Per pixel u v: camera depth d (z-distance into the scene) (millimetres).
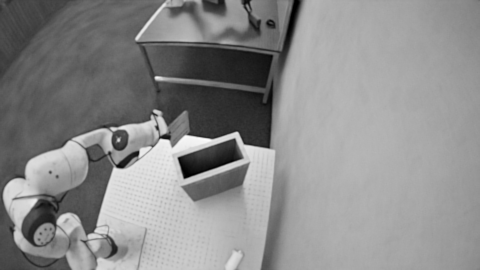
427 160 196
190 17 1731
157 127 692
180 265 842
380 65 337
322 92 717
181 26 1656
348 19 473
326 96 673
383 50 318
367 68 395
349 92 495
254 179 1026
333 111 603
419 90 218
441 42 142
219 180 794
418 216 194
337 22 558
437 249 132
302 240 681
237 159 922
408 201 227
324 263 465
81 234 567
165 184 1017
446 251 113
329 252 459
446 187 147
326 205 556
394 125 293
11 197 272
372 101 376
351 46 473
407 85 250
